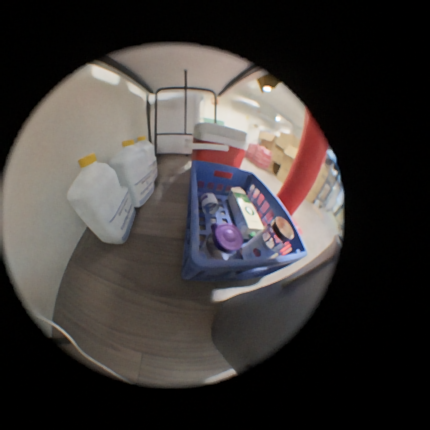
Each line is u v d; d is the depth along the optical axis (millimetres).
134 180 330
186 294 203
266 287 95
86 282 198
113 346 79
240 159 361
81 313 124
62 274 187
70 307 122
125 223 296
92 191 157
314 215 356
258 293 98
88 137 250
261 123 1554
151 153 458
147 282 225
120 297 189
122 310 164
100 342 76
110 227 232
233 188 388
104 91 169
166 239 317
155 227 350
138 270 247
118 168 292
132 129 553
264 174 842
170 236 325
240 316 83
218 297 188
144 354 79
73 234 271
